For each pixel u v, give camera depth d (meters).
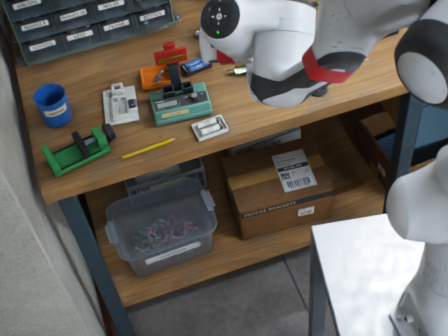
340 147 2.369
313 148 2.167
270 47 1.069
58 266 1.506
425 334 1.181
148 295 2.063
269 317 2.203
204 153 1.510
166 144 1.497
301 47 1.070
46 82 1.654
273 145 2.189
